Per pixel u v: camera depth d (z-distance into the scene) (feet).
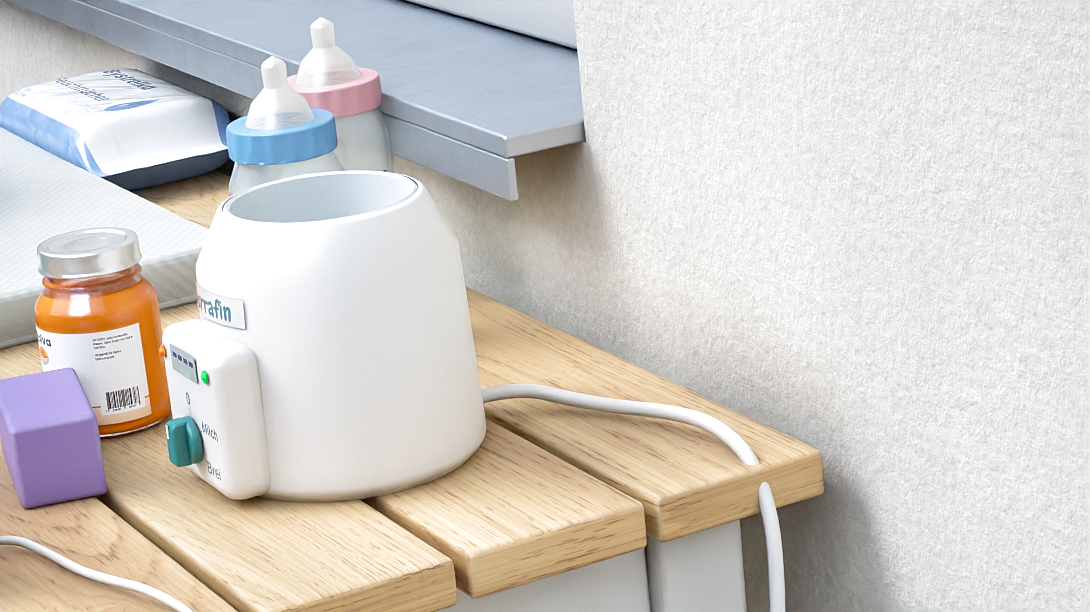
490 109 4.801
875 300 4.006
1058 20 3.493
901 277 3.934
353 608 3.798
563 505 4.011
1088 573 3.700
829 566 4.288
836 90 3.973
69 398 4.263
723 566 4.209
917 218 3.866
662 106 4.423
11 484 4.310
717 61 4.243
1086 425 3.631
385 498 4.106
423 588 3.845
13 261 5.170
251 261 4.041
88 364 4.417
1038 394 3.709
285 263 4.019
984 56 3.646
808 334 4.189
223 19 5.803
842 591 4.270
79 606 3.819
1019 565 3.837
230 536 4.016
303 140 4.617
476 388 4.221
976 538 3.915
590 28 4.574
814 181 4.078
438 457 4.130
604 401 4.332
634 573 4.173
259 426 4.079
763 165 4.193
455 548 3.906
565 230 4.817
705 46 4.264
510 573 3.908
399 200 4.251
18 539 4.020
